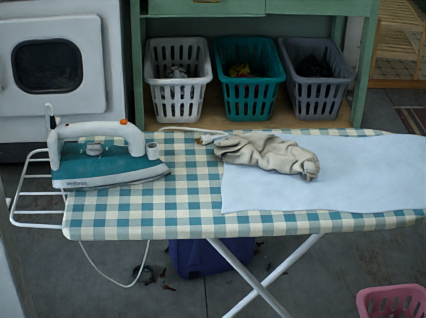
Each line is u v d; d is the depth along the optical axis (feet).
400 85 11.846
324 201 4.201
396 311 6.491
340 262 7.687
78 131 4.117
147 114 9.955
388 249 7.882
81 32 7.901
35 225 4.029
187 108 9.565
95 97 8.513
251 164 4.498
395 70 12.450
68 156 4.219
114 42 8.147
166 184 4.347
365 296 6.252
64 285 7.256
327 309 7.012
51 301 7.021
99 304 7.025
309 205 4.167
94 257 7.695
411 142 4.864
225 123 9.761
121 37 8.214
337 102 9.654
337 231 4.052
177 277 7.446
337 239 8.059
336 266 7.626
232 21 10.670
